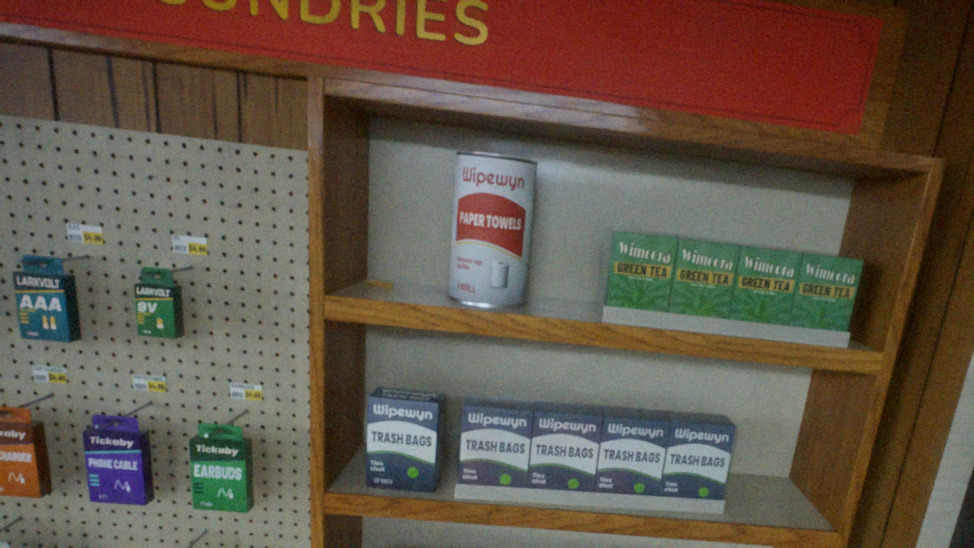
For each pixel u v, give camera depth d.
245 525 1.088
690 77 0.915
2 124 0.909
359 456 1.008
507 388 1.055
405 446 0.892
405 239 0.977
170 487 1.061
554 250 0.995
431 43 0.883
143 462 0.946
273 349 1.004
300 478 1.069
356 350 0.970
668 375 1.065
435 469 0.905
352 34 0.875
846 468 0.934
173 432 1.034
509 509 0.899
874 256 0.911
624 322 0.853
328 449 0.877
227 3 0.856
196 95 0.913
